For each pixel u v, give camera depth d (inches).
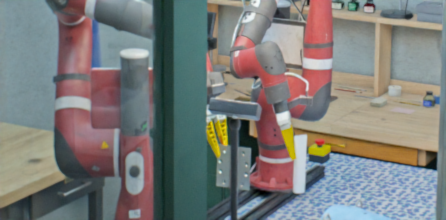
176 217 63.05
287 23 153.64
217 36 223.32
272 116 153.18
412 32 205.27
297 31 153.14
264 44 137.28
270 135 155.19
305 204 154.96
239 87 207.65
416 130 182.73
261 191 158.28
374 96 202.88
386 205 155.35
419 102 200.20
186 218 64.32
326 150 173.10
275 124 154.81
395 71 207.80
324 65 148.54
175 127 62.16
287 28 153.74
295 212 151.82
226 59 223.36
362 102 199.24
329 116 189.71
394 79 207.92
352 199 157.40
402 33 206.20
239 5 212.94
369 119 188.49
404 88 206.55
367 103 198.65
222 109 98.51
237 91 204.72
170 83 61.66
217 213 146.52
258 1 145.77
